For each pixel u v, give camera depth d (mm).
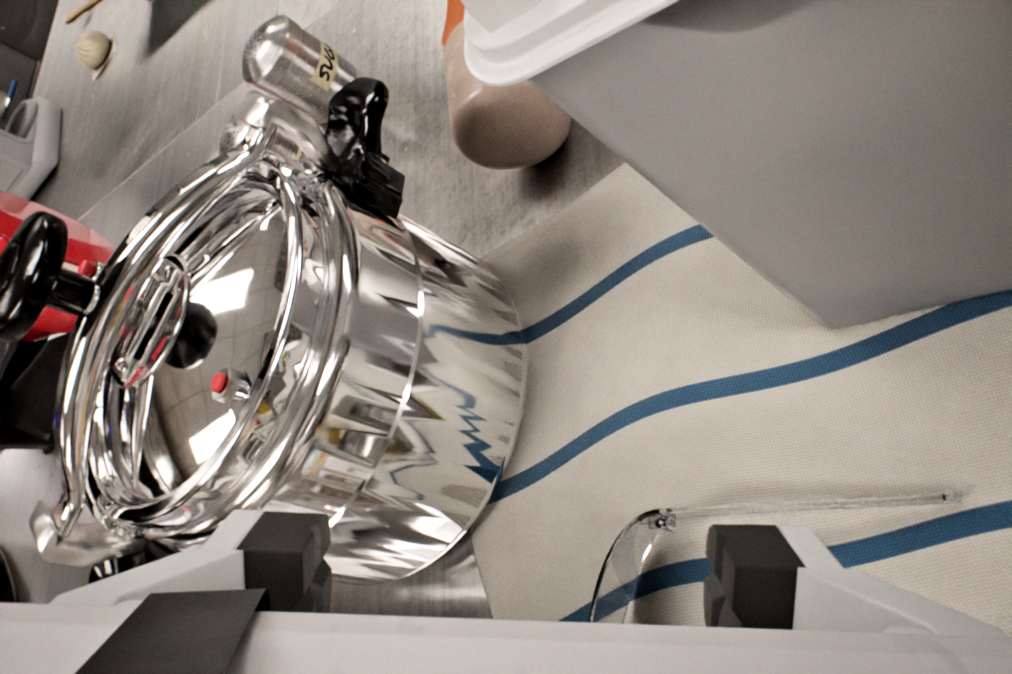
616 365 490
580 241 541
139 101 1203
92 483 494
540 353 532
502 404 499
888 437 377
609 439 476
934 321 381
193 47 1131
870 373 392
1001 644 81
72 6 1657
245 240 454
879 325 397
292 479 424
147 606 84
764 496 406
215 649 72
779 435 411
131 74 1268
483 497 502
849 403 394
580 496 476
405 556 503
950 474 356
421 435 459
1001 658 77
